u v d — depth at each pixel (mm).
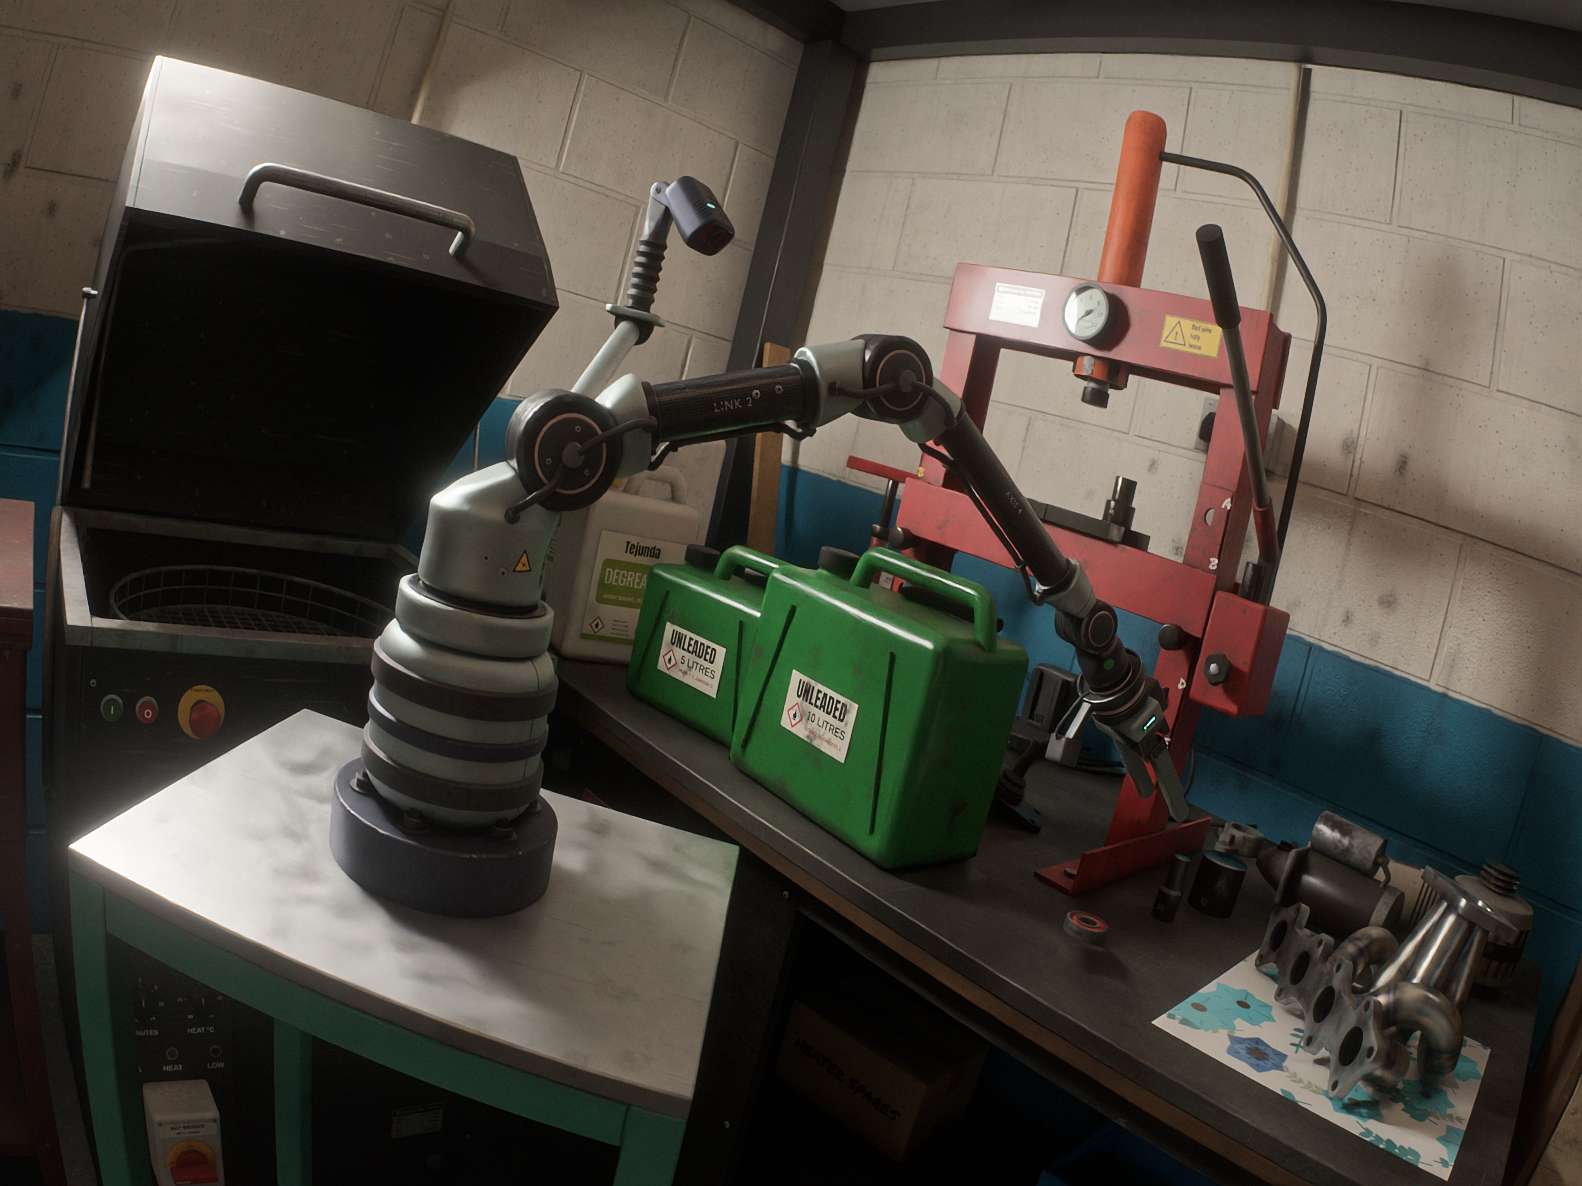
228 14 1427
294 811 724
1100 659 922
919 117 2206
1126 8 1722
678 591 1364
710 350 2399
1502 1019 940
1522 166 1231
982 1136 1708
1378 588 1447
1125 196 1273
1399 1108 719
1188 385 1270
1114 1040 789
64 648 928
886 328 2249
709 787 1168
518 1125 1508
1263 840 1420
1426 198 1373
